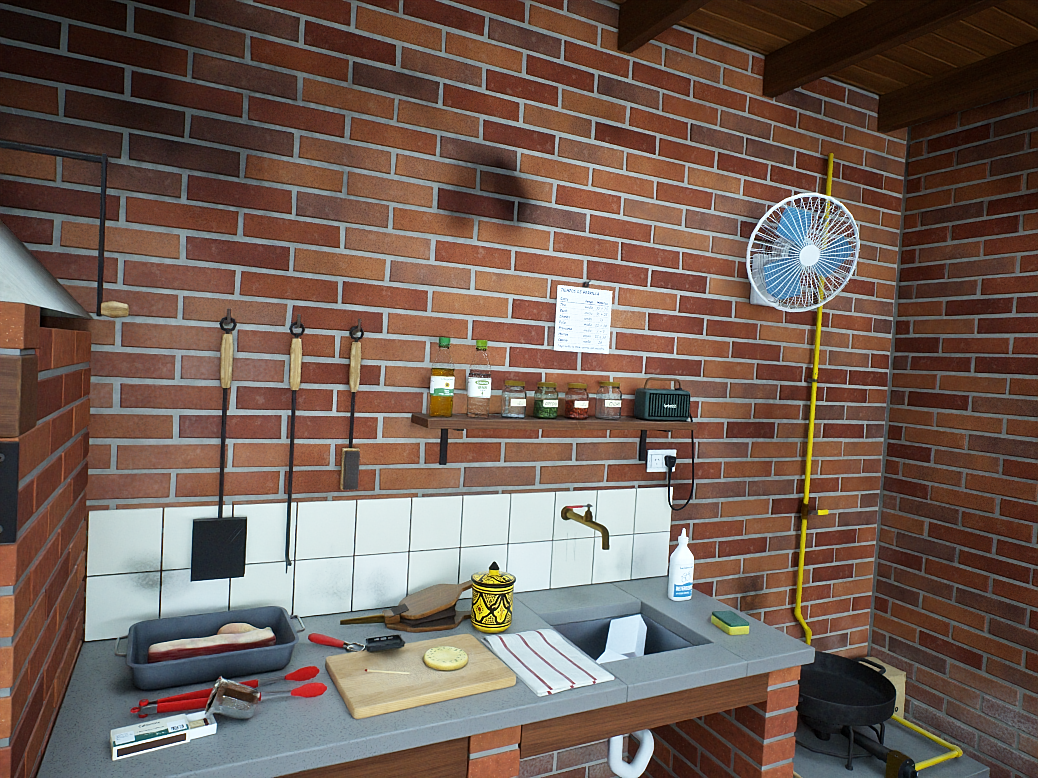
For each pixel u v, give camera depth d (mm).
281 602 1750
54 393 1127
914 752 2136
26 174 1467
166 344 1608
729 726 1877
